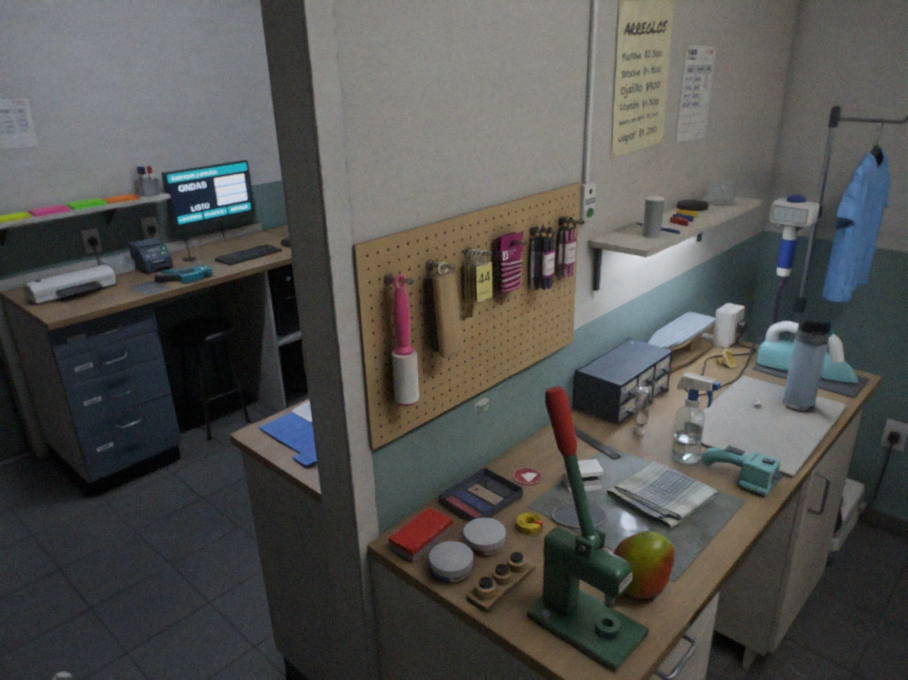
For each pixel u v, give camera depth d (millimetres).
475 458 1678
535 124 1519
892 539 2724
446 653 1373
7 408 3358
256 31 3665
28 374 3203
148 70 3319
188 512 2993
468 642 1306
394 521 1513
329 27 1071
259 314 3592
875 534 2753
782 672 2173
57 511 3022
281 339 3646
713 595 1320
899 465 2666
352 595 1523
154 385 3142
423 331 1397
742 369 2145
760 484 1565
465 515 1511
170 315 3719
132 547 2792
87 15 3073
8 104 2937
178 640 2350
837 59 2393
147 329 3051
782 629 2115
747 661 2171
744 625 2137
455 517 1526
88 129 3193
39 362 2992
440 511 1547
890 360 2573
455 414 1575
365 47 1141
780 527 1949
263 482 1867
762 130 2469
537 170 1566
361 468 1378
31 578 2643
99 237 3350
